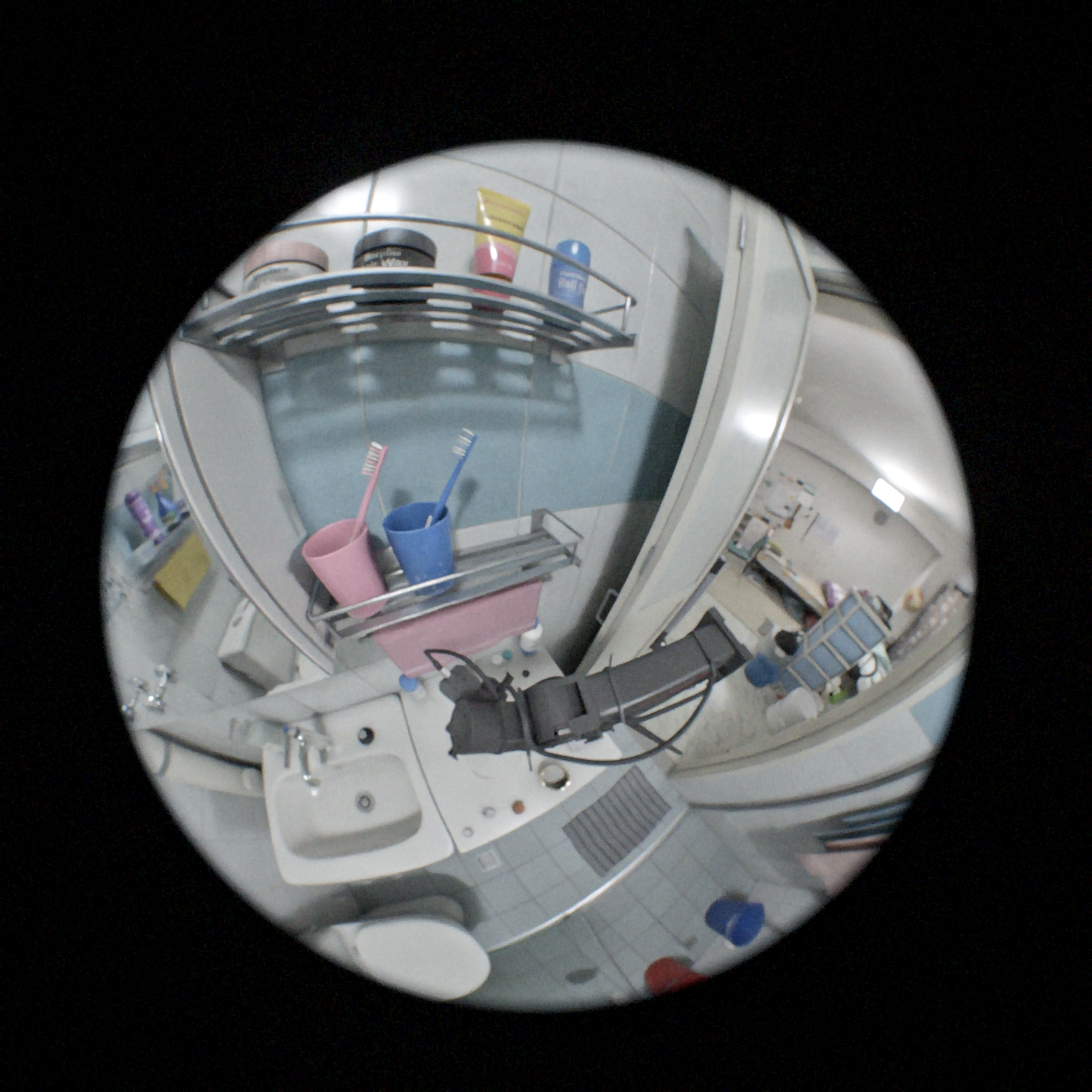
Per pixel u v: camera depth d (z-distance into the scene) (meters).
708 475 0.268
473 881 0.434
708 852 0.468
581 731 0.193
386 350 0.122
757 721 1.074
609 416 0.309
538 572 0.303
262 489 0.099
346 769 0.325
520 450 0.279
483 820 0.284
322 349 0.086
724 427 0.212
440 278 0.057
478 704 0.212
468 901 0.341
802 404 1.092
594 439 0.327
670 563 0.427
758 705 1.177
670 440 0.424
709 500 0.336
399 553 0.198
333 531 0.185
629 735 1.101
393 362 0.134
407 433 0.192
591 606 0.768
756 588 2.470
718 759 0.661
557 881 0.468
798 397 0.819
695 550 0.456
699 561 0.527
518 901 0.372
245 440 0.068
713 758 0.702
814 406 0.943
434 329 0.130
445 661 0.392
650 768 0.938
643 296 0.165
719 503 0.365
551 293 0.112
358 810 0.282
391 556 0.273
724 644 0.203
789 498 2.276
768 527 2.769
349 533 0.199
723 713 1.169
